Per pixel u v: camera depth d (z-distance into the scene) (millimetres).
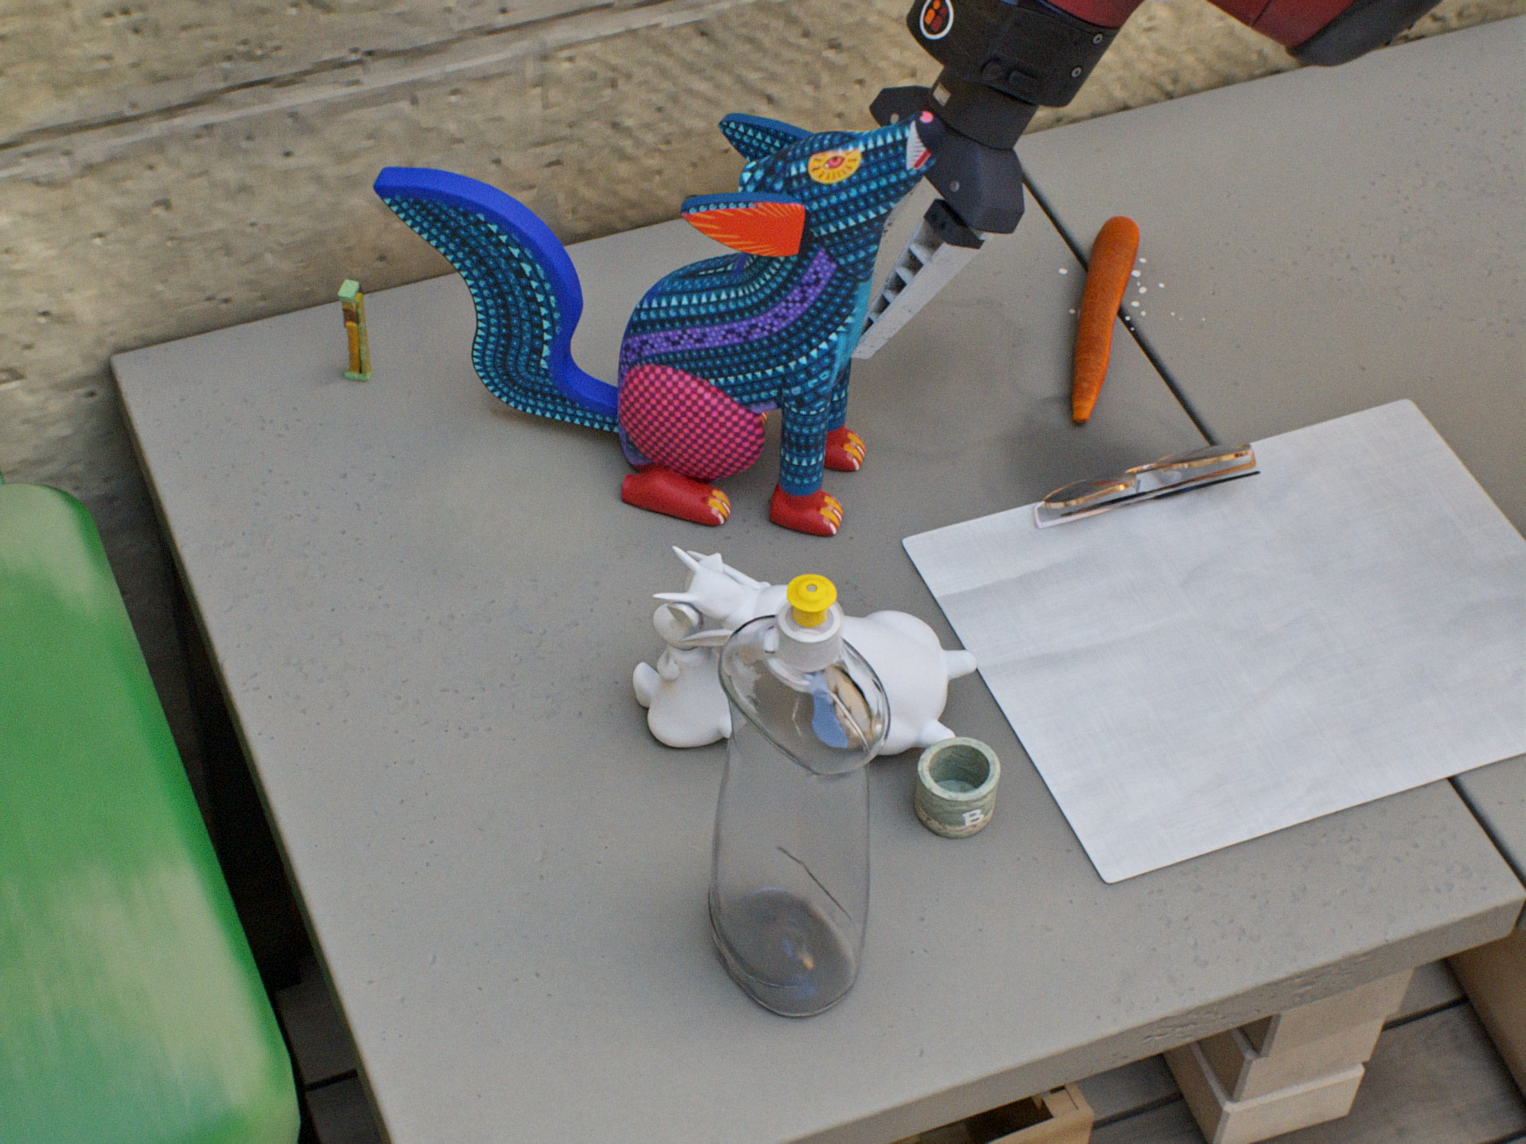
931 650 1462
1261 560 1579
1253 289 1732
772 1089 1350
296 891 1445
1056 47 1415
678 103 1708
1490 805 1470
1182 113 1845
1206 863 1442
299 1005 2120
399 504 1602
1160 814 1460
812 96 1741
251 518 1593
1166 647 1535
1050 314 1715
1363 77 1873
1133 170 1806
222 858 2019
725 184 1770
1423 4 1350
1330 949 1408
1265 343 1701
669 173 1746
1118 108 1852
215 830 2009
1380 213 1782
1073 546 1584
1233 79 1872
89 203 1597
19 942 1355
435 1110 1340
